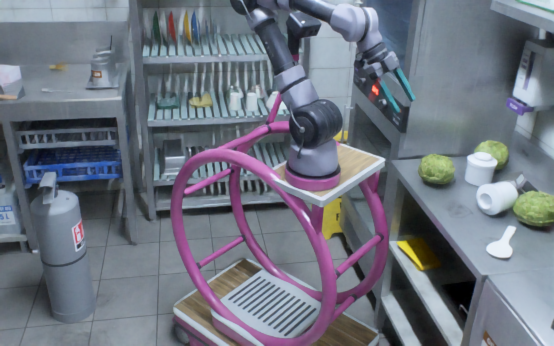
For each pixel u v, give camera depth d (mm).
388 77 2194
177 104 3110
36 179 2822
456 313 1875
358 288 2102
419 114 2073
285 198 1698
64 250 2336
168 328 2492
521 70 1942
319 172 1632
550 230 1704
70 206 2294
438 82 2024
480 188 1785
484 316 1499
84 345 2389
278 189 1706
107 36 3135
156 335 2451
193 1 3148
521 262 1553
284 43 1623
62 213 2263
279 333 2109
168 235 3156
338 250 3058
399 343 2438
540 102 1897
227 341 2171
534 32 1996
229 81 3406
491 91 2080
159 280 2794
